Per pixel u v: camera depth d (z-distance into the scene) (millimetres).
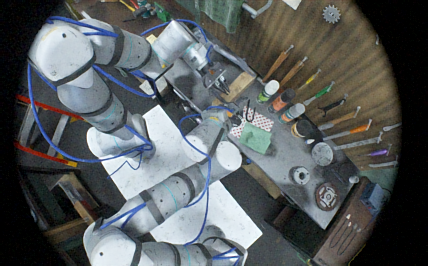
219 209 928
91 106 370
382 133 680
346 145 874
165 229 887
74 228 975
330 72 706
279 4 651
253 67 1082
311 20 604
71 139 1763
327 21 560
